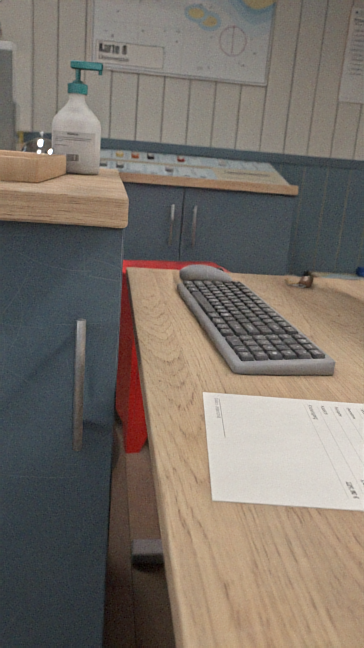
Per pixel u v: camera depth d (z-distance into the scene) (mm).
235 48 2674
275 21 2670
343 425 598
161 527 439
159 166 2551
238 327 835
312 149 2869
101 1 2545
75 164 903
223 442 541
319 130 2845
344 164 2905
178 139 2771
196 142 2786
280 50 2710
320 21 2695
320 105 2810
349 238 3035
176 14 2599
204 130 2774
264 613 344
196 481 475
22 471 754
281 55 2718
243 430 568
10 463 748
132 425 1920
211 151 2801
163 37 2621
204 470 492
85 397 734
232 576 372
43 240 668
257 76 2724
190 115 2745
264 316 894
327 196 2952
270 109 2785
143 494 1727
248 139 2814
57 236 669
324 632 334
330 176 2923
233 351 755
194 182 2349
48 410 733
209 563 382
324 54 2741
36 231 664
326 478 495
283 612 346
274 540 410
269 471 498
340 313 1047
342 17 2702
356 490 480
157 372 698
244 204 2423
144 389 652
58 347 709
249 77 2721
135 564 1436
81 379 680
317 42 2721
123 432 1984
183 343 811
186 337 838
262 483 479
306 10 2673
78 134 889
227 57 2682
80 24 2569
